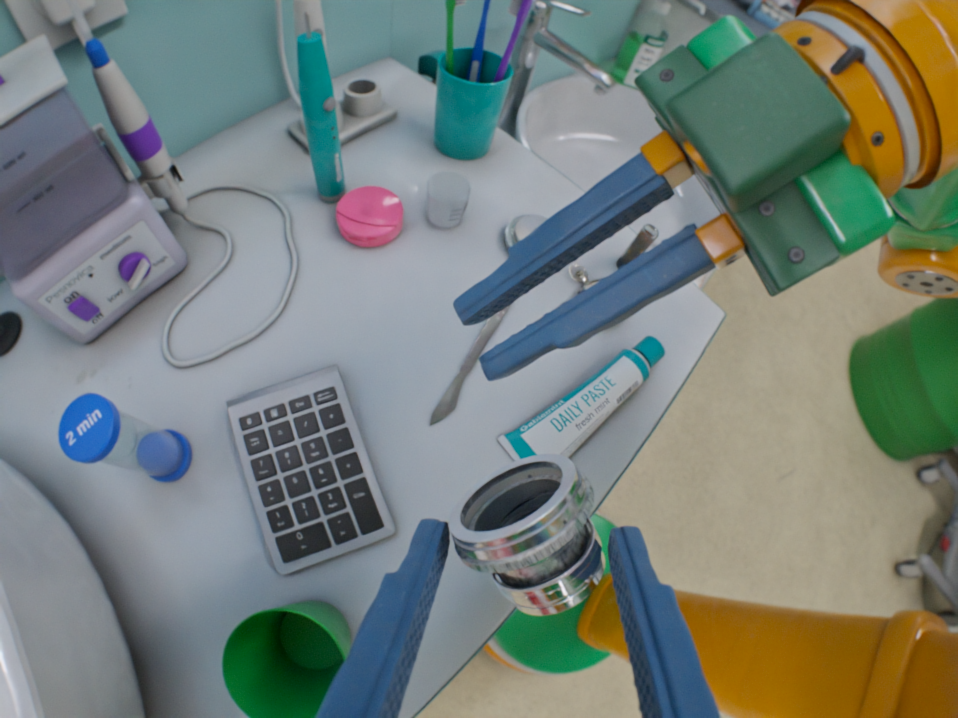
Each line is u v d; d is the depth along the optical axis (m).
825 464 1.208
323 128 0.297
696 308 0.411
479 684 0.794
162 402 0.274
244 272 0.332
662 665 0.085
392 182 0.402
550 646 0.707
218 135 0.391
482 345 0.344
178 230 0.335
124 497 0.240
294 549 0.247
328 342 0.322
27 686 0.088
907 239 0.181
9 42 0.164
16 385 0.245
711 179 0.106
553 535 0.127
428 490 0.292
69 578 0.152
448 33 0.309
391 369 0.324
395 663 0.088
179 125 0.345
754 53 0.077
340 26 0.405
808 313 1.487
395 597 0.111
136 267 0.261
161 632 0.209
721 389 1.241
